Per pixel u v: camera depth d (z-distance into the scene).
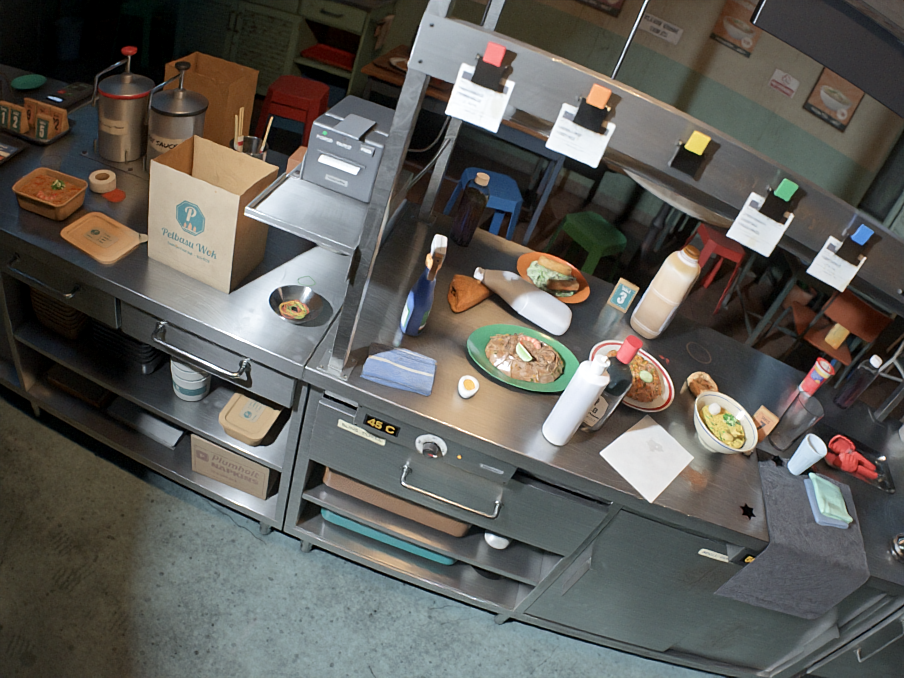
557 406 1.196
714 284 4.099
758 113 3.704
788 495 1.322
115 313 1.291
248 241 1.243
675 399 1.463
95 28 3.950
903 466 1.595
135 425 1.707
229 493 1.686
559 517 1.351
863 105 3.437
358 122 1.084
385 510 1.607
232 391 1.638
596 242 2.937
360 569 1.848
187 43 3.764
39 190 1.235
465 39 0.775
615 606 1.581
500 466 1.236
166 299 1.182
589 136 0.818
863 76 1.201
